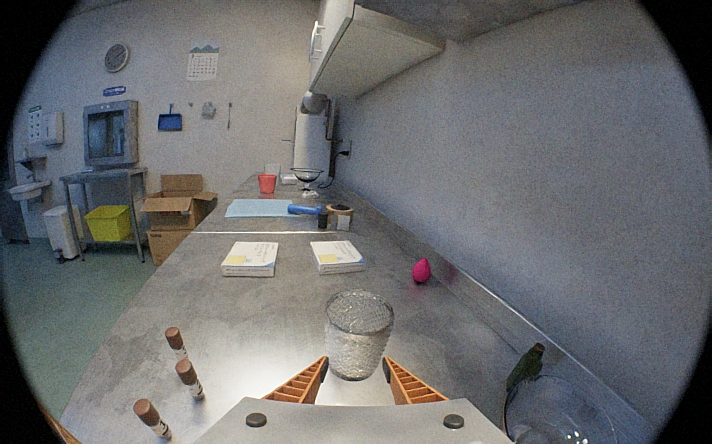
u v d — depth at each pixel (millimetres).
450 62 523
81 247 1440
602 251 234
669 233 141
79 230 1509
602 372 204
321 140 1665
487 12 314
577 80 238
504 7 281
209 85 1705
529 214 359
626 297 193
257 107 1933
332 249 561
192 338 268
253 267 437
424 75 643
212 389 207
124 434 117
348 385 248
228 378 226
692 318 98
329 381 251
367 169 1142
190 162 1902
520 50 324
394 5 363
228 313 333
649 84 133
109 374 167
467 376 268
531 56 305
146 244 1990
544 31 263
